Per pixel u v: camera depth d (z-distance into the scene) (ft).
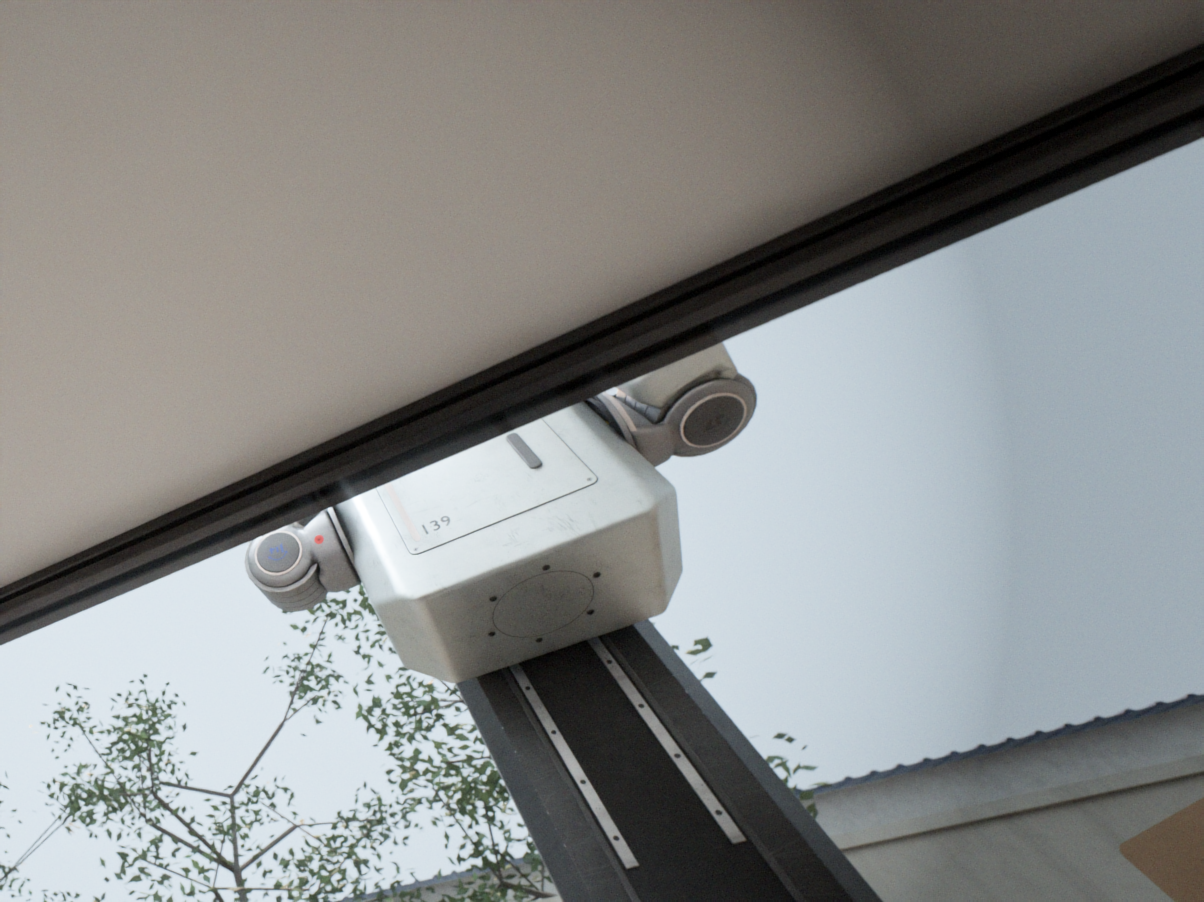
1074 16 1.257
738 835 2.082
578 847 2.278
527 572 2.396
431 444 1.699
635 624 2.655
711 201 1.444
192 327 1.592
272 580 3.019
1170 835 3.189
